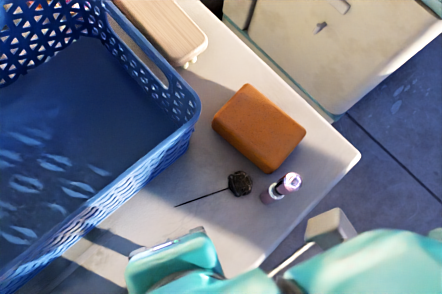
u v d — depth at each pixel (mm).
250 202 424
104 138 419
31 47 445
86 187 403
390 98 1434
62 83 430
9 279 312
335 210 233
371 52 740
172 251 213
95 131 420
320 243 224
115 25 464
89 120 423
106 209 372
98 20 399
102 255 393
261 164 415
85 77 435
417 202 1337
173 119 426
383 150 1375
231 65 466
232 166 433
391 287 110
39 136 412
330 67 867
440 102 1452
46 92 426
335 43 798
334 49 814
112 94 433
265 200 407
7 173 399
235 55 470
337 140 455
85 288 384
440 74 1485
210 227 413
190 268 211
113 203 375
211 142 438
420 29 625
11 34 372
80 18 449
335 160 448
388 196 1331
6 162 401
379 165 1358
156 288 197
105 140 419
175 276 200
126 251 397
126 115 428
